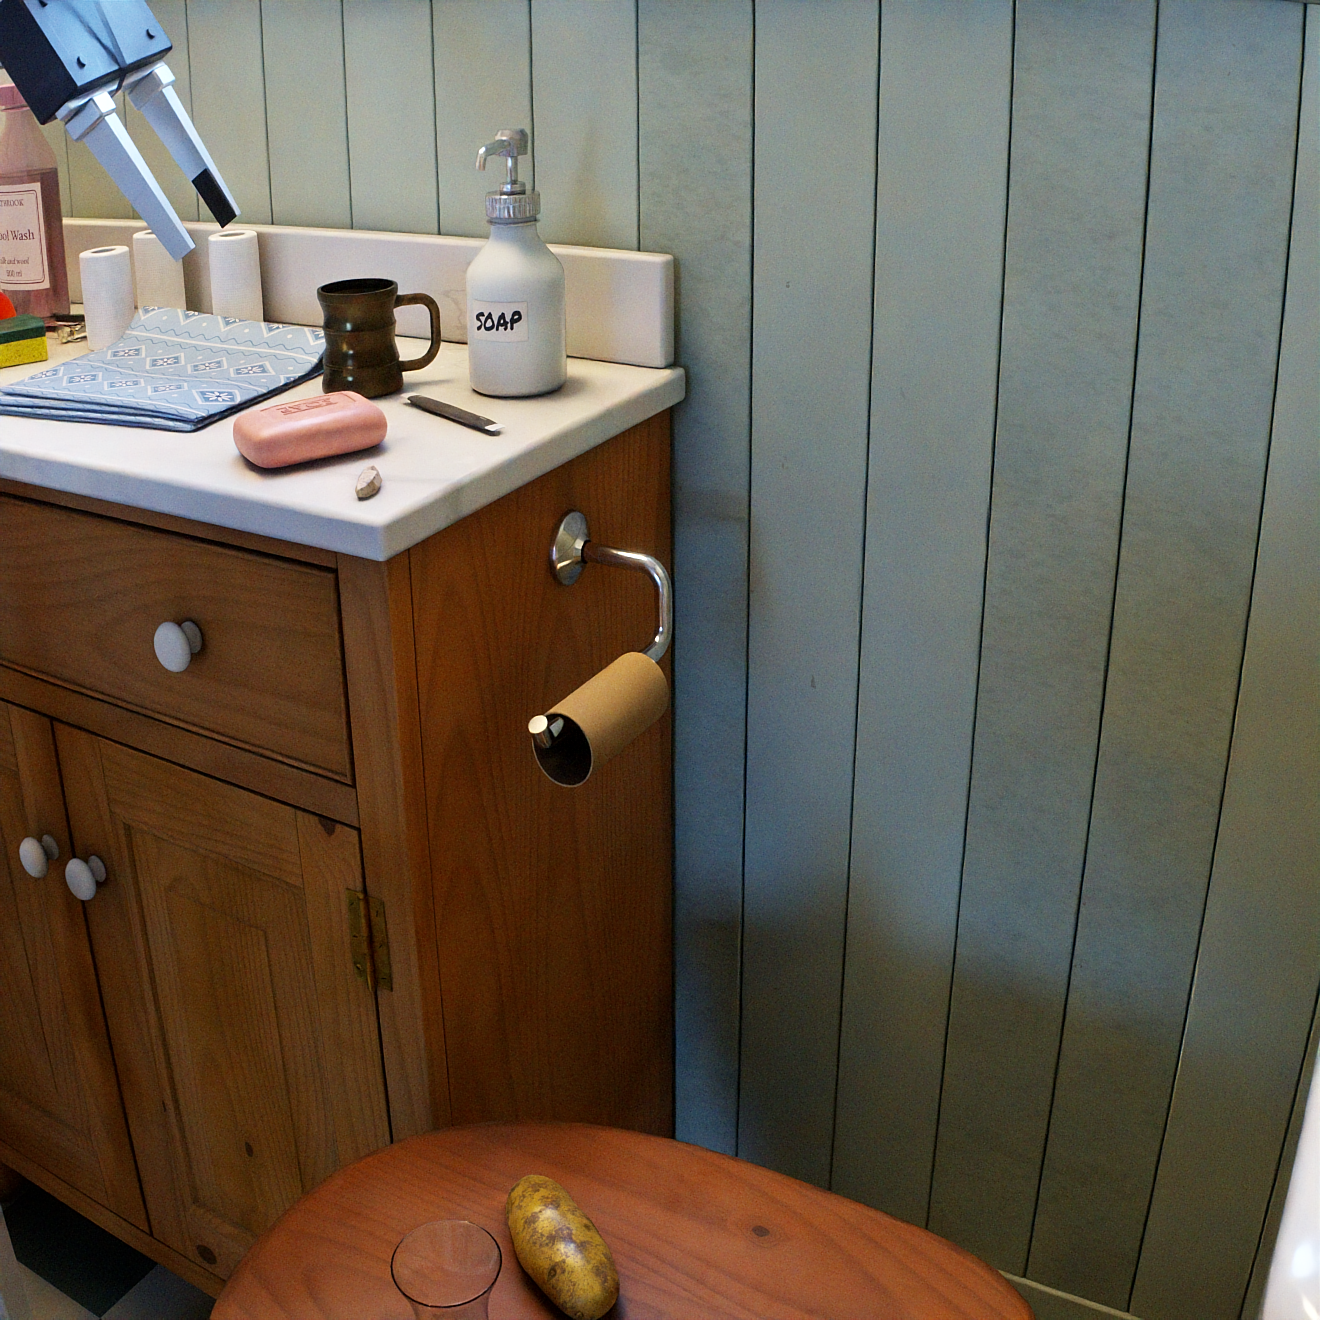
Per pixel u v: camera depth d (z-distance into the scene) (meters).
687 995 1.337
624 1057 1.268
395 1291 0.806
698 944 1.311
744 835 1.252
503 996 1.068
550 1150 0.912
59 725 1.088
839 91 1.001
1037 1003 1.155
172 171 1.336
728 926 1.287
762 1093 1.331
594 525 1.070
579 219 1.137
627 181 1.106
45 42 0.719
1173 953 1.082
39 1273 1.405
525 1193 0.831
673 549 1.192
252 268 1.249
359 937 0.982
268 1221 1.177
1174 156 0.901
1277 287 0.895
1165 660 1.015
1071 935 1.121
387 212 1.226
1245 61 0.858
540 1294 0.806
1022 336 0.993
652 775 1.222
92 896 1.106
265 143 1.269
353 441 0.925
